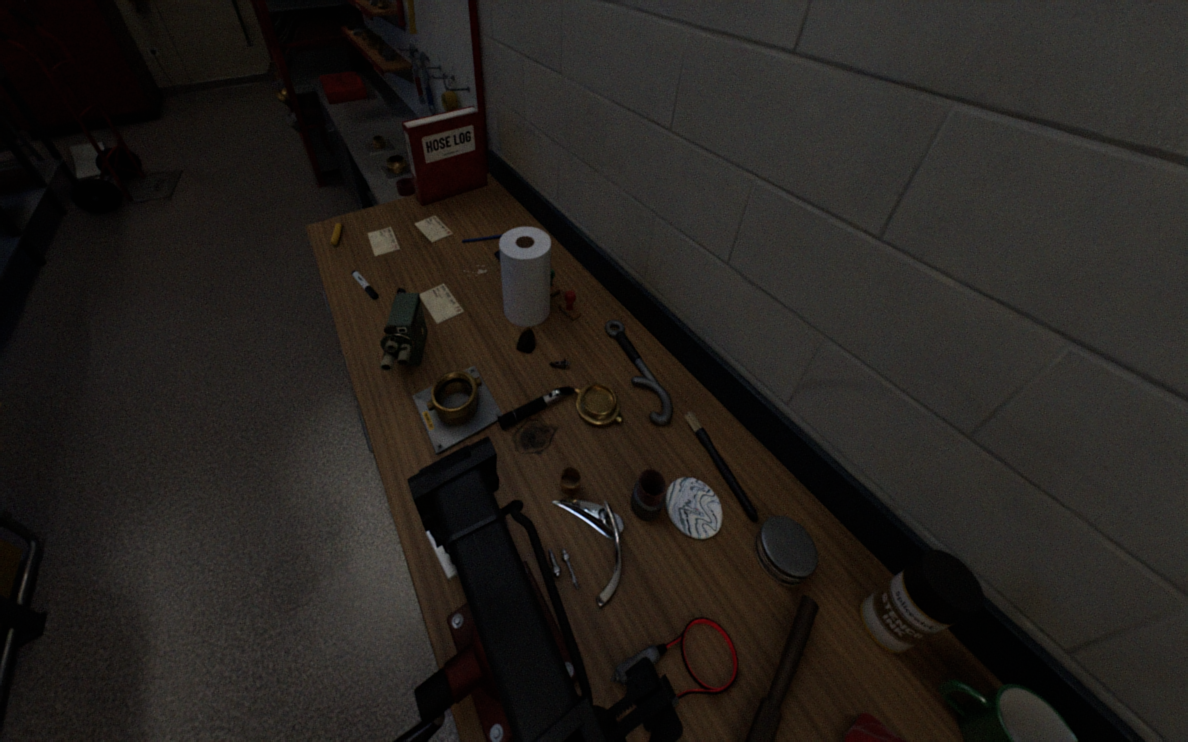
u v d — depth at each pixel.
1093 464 0.504
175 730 1.193
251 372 2.079
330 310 1.308
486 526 0.410
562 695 0.338
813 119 0.655
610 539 0.780
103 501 1.636
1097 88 0.420
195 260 2.701
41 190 2.910
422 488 0.424
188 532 1.560
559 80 1.201
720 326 0.954
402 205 1.608
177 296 2.461
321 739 1.183
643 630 0.686
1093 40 0.413
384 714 1.220
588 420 0.941
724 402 0.987
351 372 1.049
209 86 4.971
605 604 0.711
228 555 1.507
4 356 2.136
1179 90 0.382
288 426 1.871
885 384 0.683
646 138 0.975
